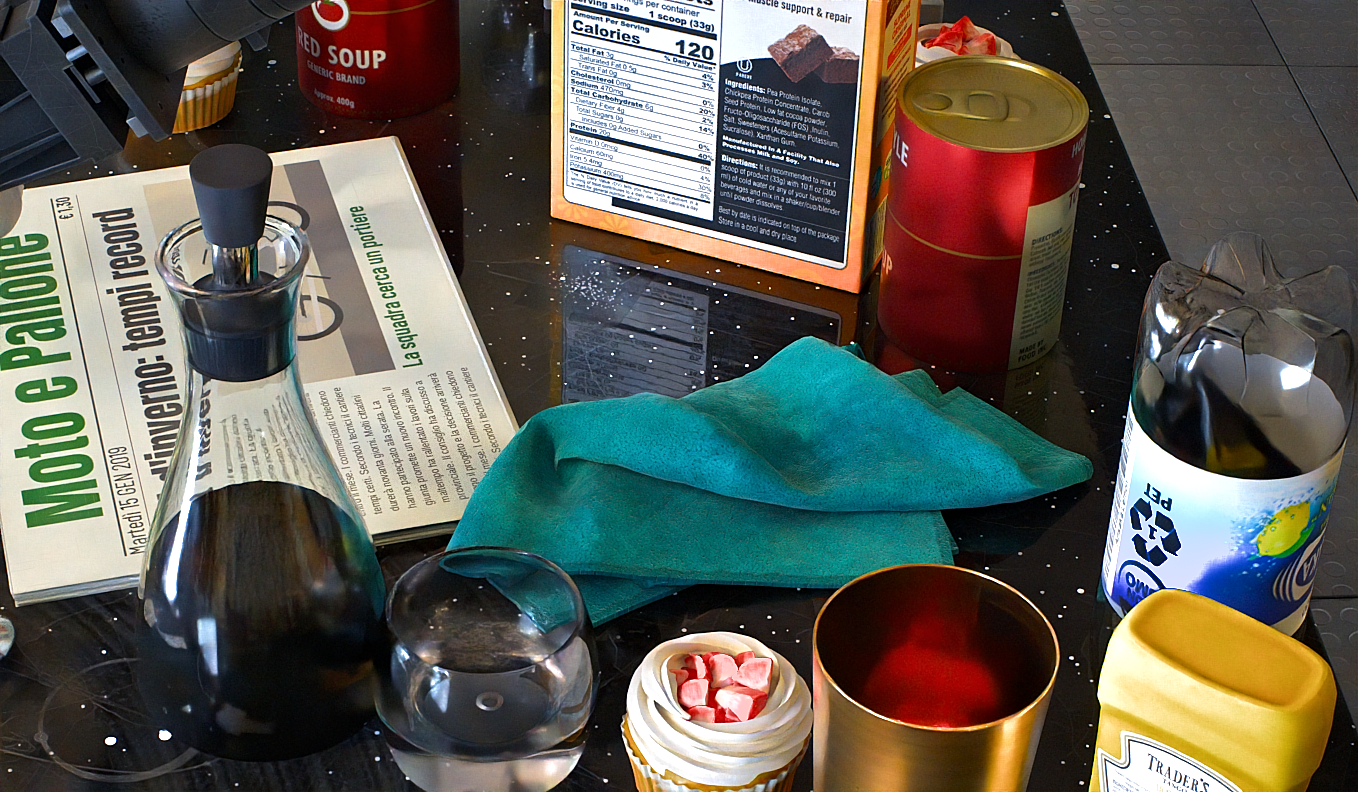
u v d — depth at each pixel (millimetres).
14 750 961
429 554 1047
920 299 1129
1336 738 973
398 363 1131
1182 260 2892
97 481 1069
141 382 1119
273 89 1316
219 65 1268
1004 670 874
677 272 1196
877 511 1062
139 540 1041
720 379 1135
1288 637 795
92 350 1136
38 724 972
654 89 1161
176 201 1226
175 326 1150
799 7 1105
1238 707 774
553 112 1191
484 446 1088
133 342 1141
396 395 1114
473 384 1120
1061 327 1168
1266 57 3245
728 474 1046
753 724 912
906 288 1133
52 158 1070
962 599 870
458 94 1313
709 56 1139
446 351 1138
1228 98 3163
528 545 1026
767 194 1171
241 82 1322
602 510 1037
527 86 1320
